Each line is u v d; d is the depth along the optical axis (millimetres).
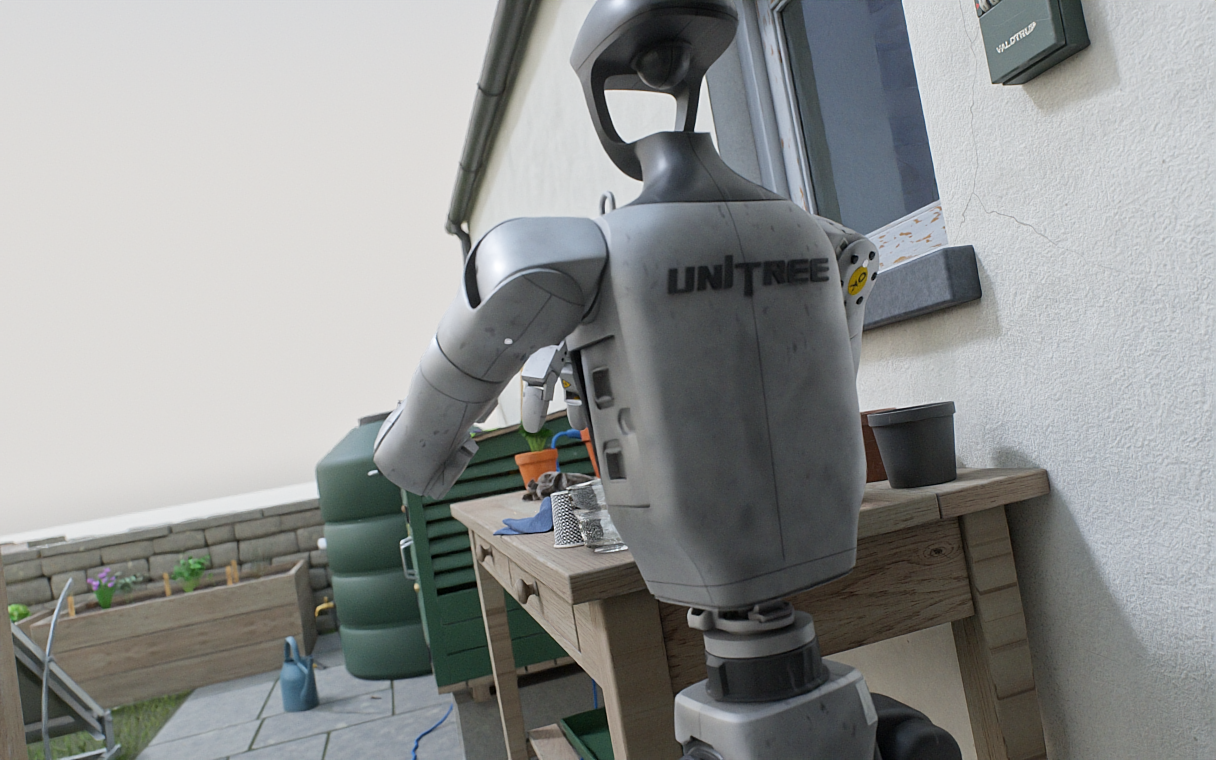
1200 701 785
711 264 577
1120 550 847
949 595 928
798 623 627
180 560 5125
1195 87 704
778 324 597
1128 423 814
